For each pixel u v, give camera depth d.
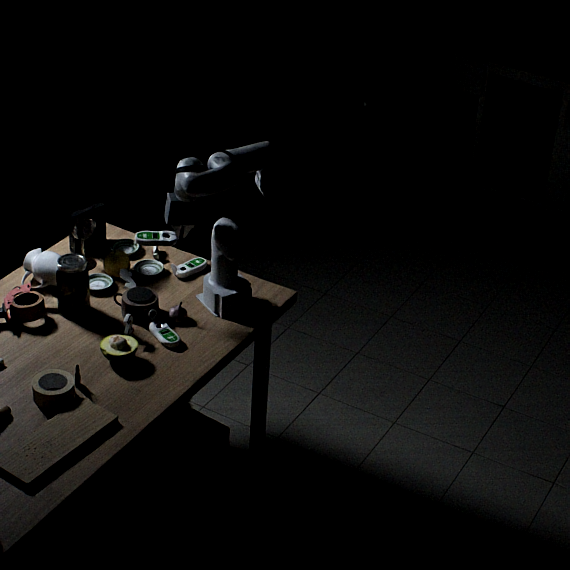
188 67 6.672
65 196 5.728
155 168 6.058
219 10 6.701
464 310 5.051
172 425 3.404
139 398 2.995
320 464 4.101
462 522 3.878
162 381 3.066
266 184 3.187
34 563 3.275
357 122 6.209
